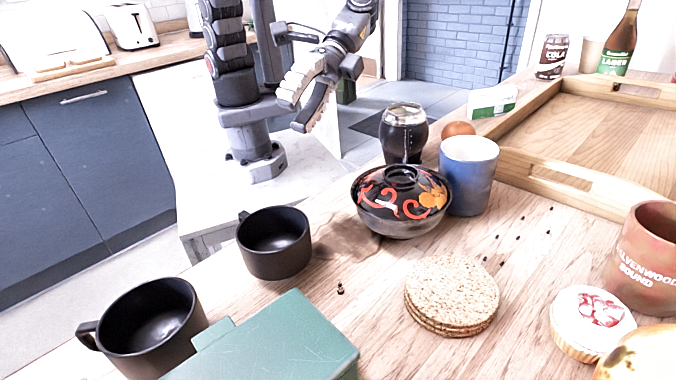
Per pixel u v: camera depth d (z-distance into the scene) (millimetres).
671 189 514
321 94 462
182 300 384
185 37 1917
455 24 3297
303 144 1014
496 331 360
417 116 562
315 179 852
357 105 3362
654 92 835
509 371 326
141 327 375
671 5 908
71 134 1469
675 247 312
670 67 961
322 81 462
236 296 423
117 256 1839
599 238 457
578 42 1083
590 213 498
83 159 1532
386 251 466
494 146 488
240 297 421
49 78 1348
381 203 435
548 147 642
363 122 3007
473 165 457
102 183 1619
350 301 404
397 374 331
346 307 398
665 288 335
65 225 1574
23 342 1446
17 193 1413
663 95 724
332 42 448
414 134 566
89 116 1491
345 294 413
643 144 625
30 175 1421
